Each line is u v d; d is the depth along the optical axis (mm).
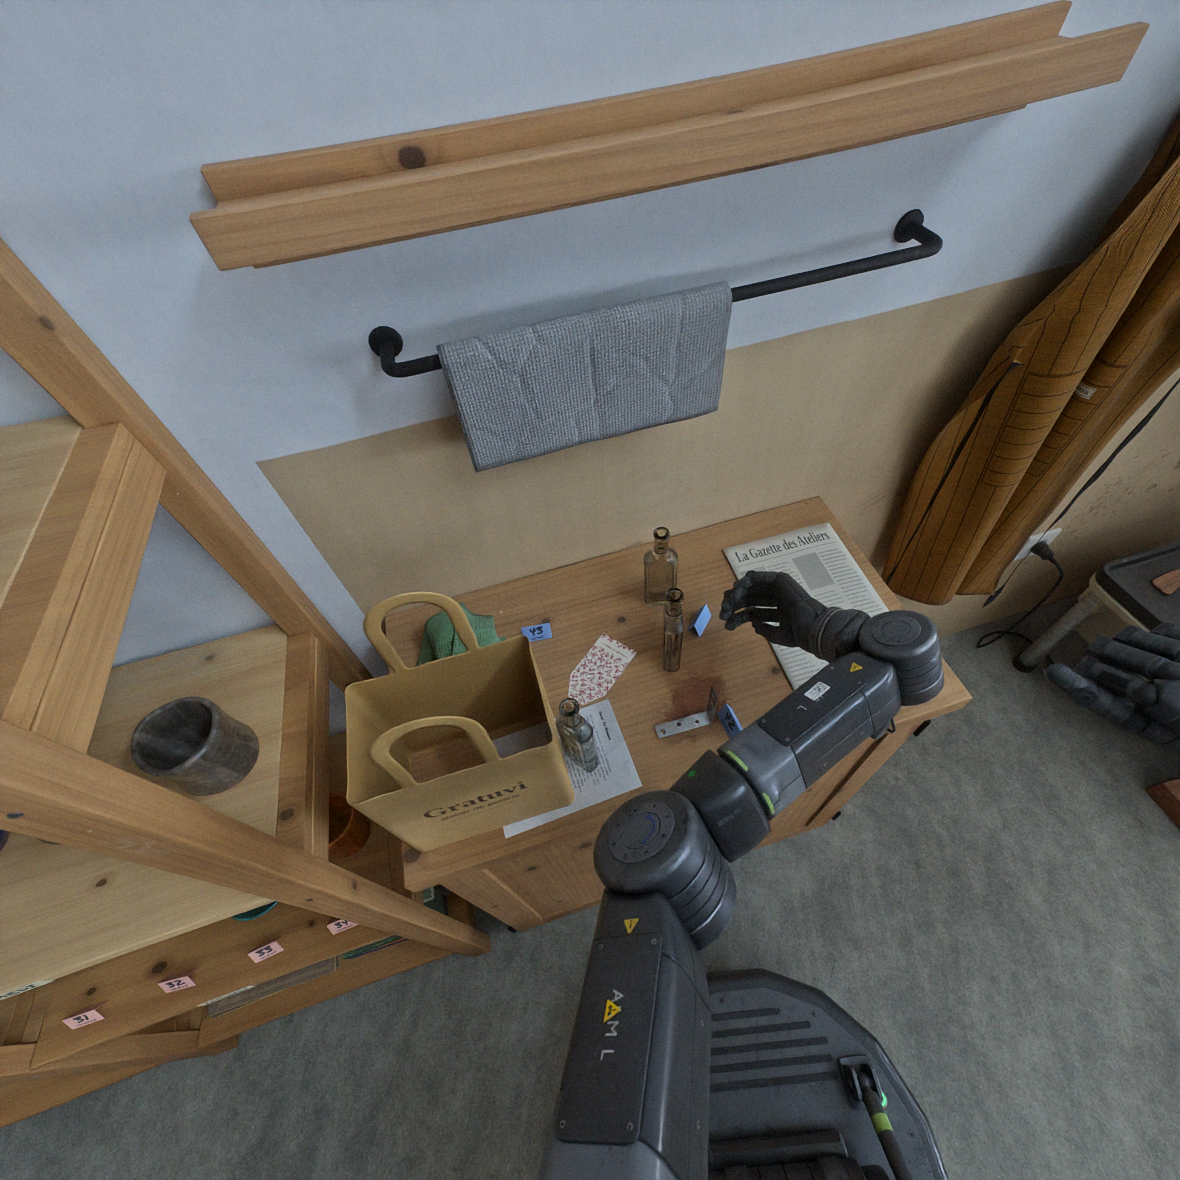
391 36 415
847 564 879
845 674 521
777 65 488
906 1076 1124
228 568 684
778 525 943
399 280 535
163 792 431
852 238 635
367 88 431
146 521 515
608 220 548
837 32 491
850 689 505
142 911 605
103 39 382
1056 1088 1106
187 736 680
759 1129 912
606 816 685
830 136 459
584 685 791
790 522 945
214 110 418
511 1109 1133
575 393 603
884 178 595
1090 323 734
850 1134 903
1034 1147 1063
